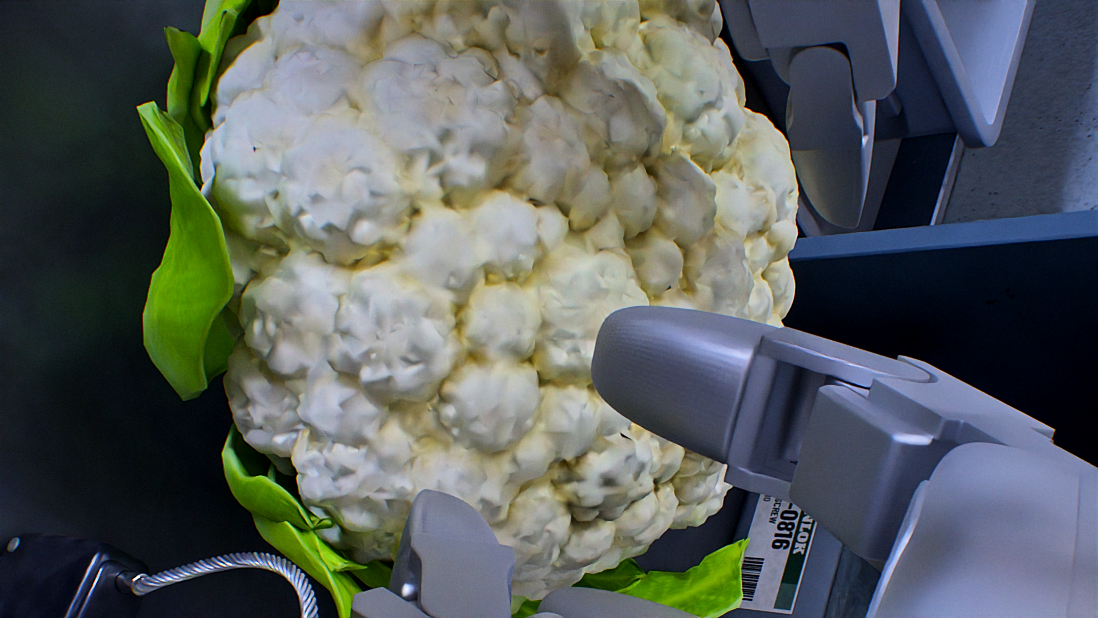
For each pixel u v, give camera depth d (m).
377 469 0.236
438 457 0.238
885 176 0.804
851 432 0.176
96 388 0.279
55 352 0.271
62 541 0.247
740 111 0.271
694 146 0.265
